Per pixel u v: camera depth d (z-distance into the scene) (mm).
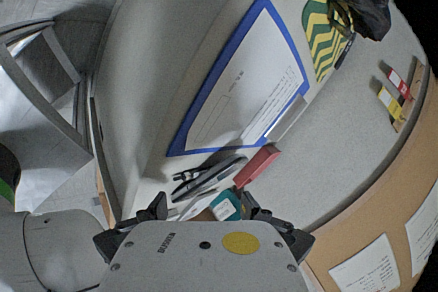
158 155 138
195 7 99
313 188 321
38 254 91
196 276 50
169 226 91
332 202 282
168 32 132
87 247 148
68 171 277
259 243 69
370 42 117
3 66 54
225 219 404
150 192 186
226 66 94
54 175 254
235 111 145
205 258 61
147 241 74
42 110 160
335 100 252
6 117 103
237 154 178
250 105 152
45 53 317
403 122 104
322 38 114
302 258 71
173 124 118
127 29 236
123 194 296
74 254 128
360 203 213
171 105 102
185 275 51
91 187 1151
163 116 108
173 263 58
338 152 266
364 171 215
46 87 431
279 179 392
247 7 62
